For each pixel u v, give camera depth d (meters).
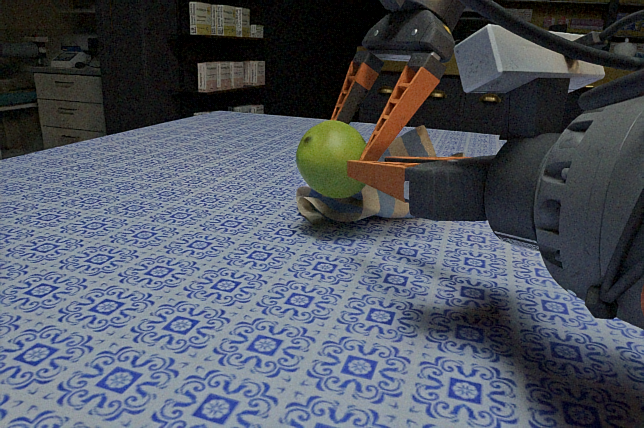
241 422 0.224
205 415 0.228
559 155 0.202
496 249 0.437
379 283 0.365
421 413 0.235
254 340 0.288
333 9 4.172
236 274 0.370
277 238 0.441
